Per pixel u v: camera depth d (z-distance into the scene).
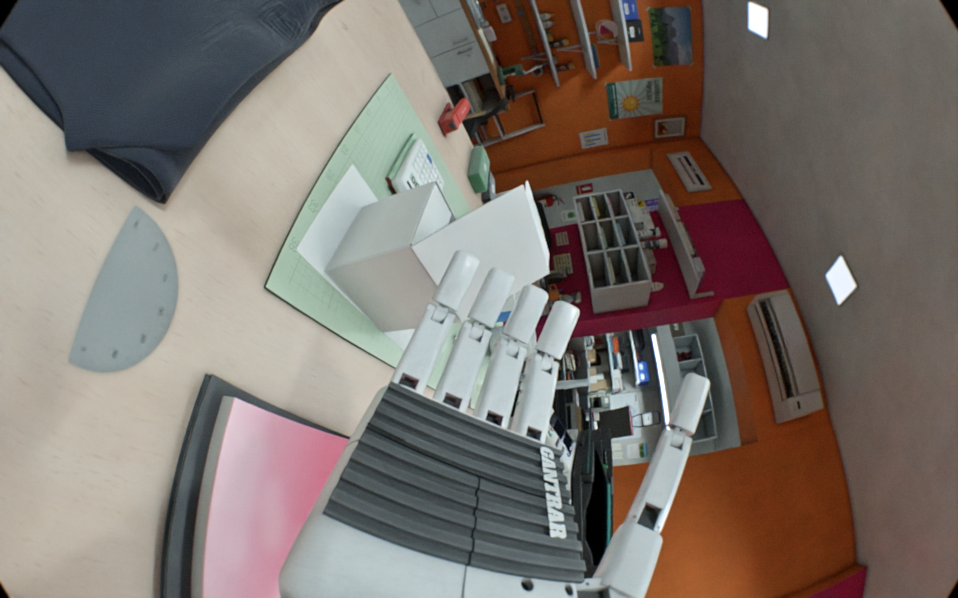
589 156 3.069
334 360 0.283
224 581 0.099
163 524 0.097
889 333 0.655
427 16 1.543
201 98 0.120
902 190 0.445
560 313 0.158
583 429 4.076
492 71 1.919
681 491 1.394
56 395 0.057
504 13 1.861
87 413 0.074
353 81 0.345
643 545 0.080
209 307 0.169
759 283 1.777
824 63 0.635
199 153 0.159
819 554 0.676
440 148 0.615
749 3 0.916
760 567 0.859
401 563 0.054
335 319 0.287
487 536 0.068
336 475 0.071
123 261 0.109
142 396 0.112
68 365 0.068
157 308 0.131
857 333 0.923
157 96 0.099
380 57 0.413
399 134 0.447
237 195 0.195
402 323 0.335
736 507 1.171
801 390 1.194
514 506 0.081
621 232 2.091
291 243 0.244
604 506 1.012
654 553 0.077
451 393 0.129
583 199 2.397
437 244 0.251
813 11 0.482
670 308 2.011
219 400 0.156
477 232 0.257
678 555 1.153
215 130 0.159
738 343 1.680
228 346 0.180
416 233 0.257
